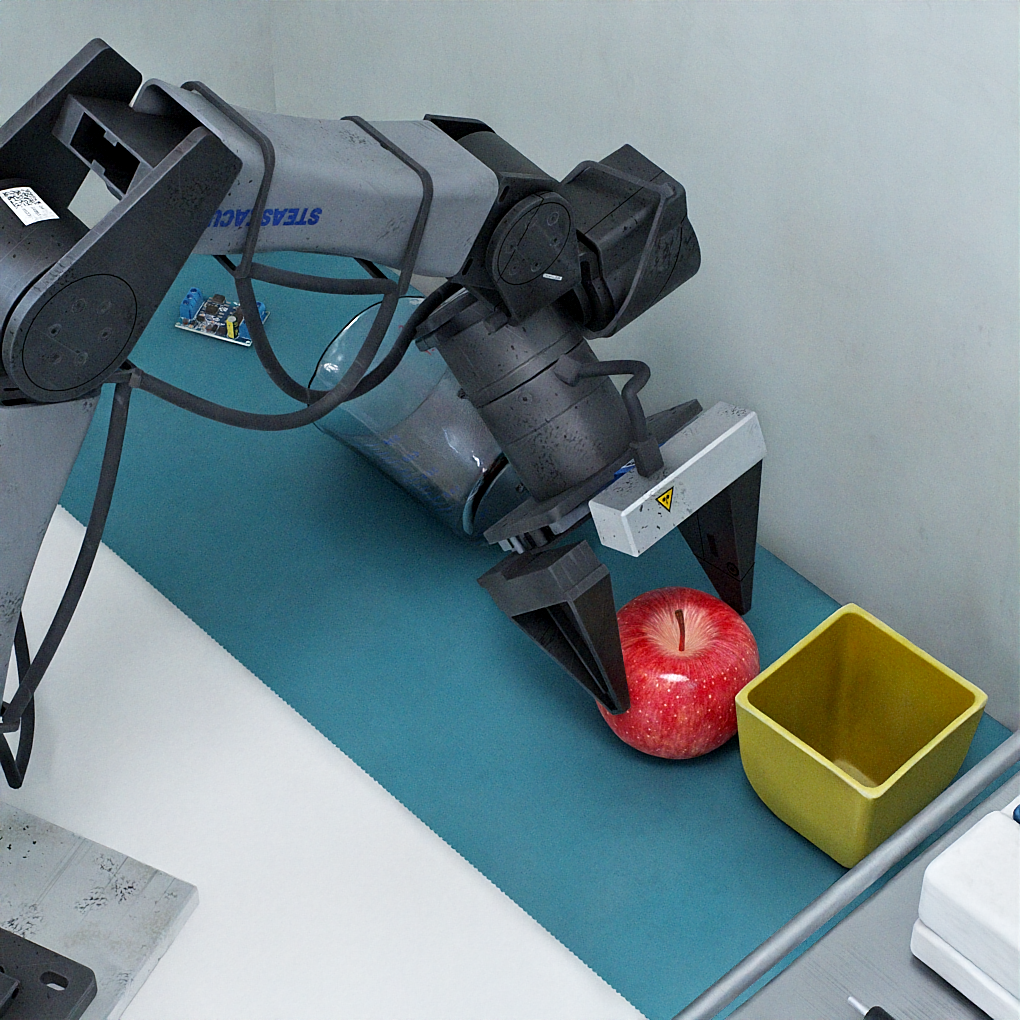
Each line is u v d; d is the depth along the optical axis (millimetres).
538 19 1598
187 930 1435
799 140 1483
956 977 1162
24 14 1661
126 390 1218
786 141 1491
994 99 1360
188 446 1653
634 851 1466
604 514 1365
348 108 1794
